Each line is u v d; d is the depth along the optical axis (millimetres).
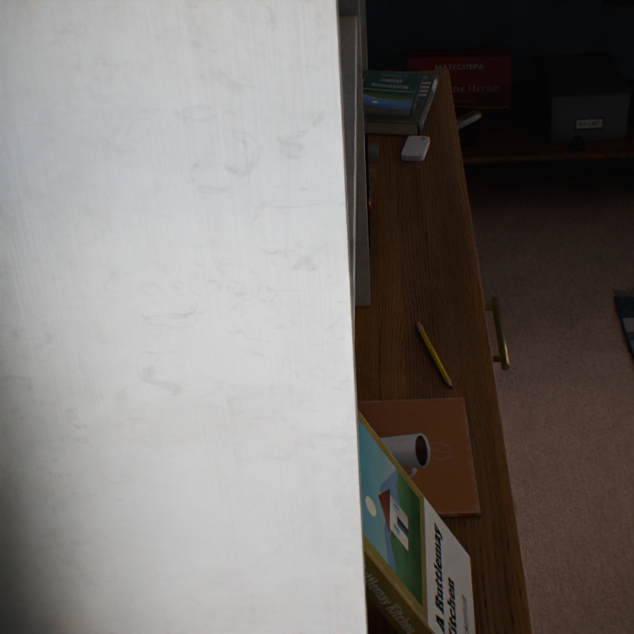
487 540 1298
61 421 784
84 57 642
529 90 3669
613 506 2470
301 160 673
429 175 1998
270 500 817
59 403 775
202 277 718
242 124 661
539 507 2480
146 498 820
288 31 631
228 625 889
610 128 3341
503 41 3703
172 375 760
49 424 786
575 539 2399
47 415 781
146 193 687
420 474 1383
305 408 772
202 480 809
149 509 825
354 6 1445
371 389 1529
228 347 747
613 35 3682
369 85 2214
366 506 1072
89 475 809
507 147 3362
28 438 793
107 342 747
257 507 821
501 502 1346
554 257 3277
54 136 669
